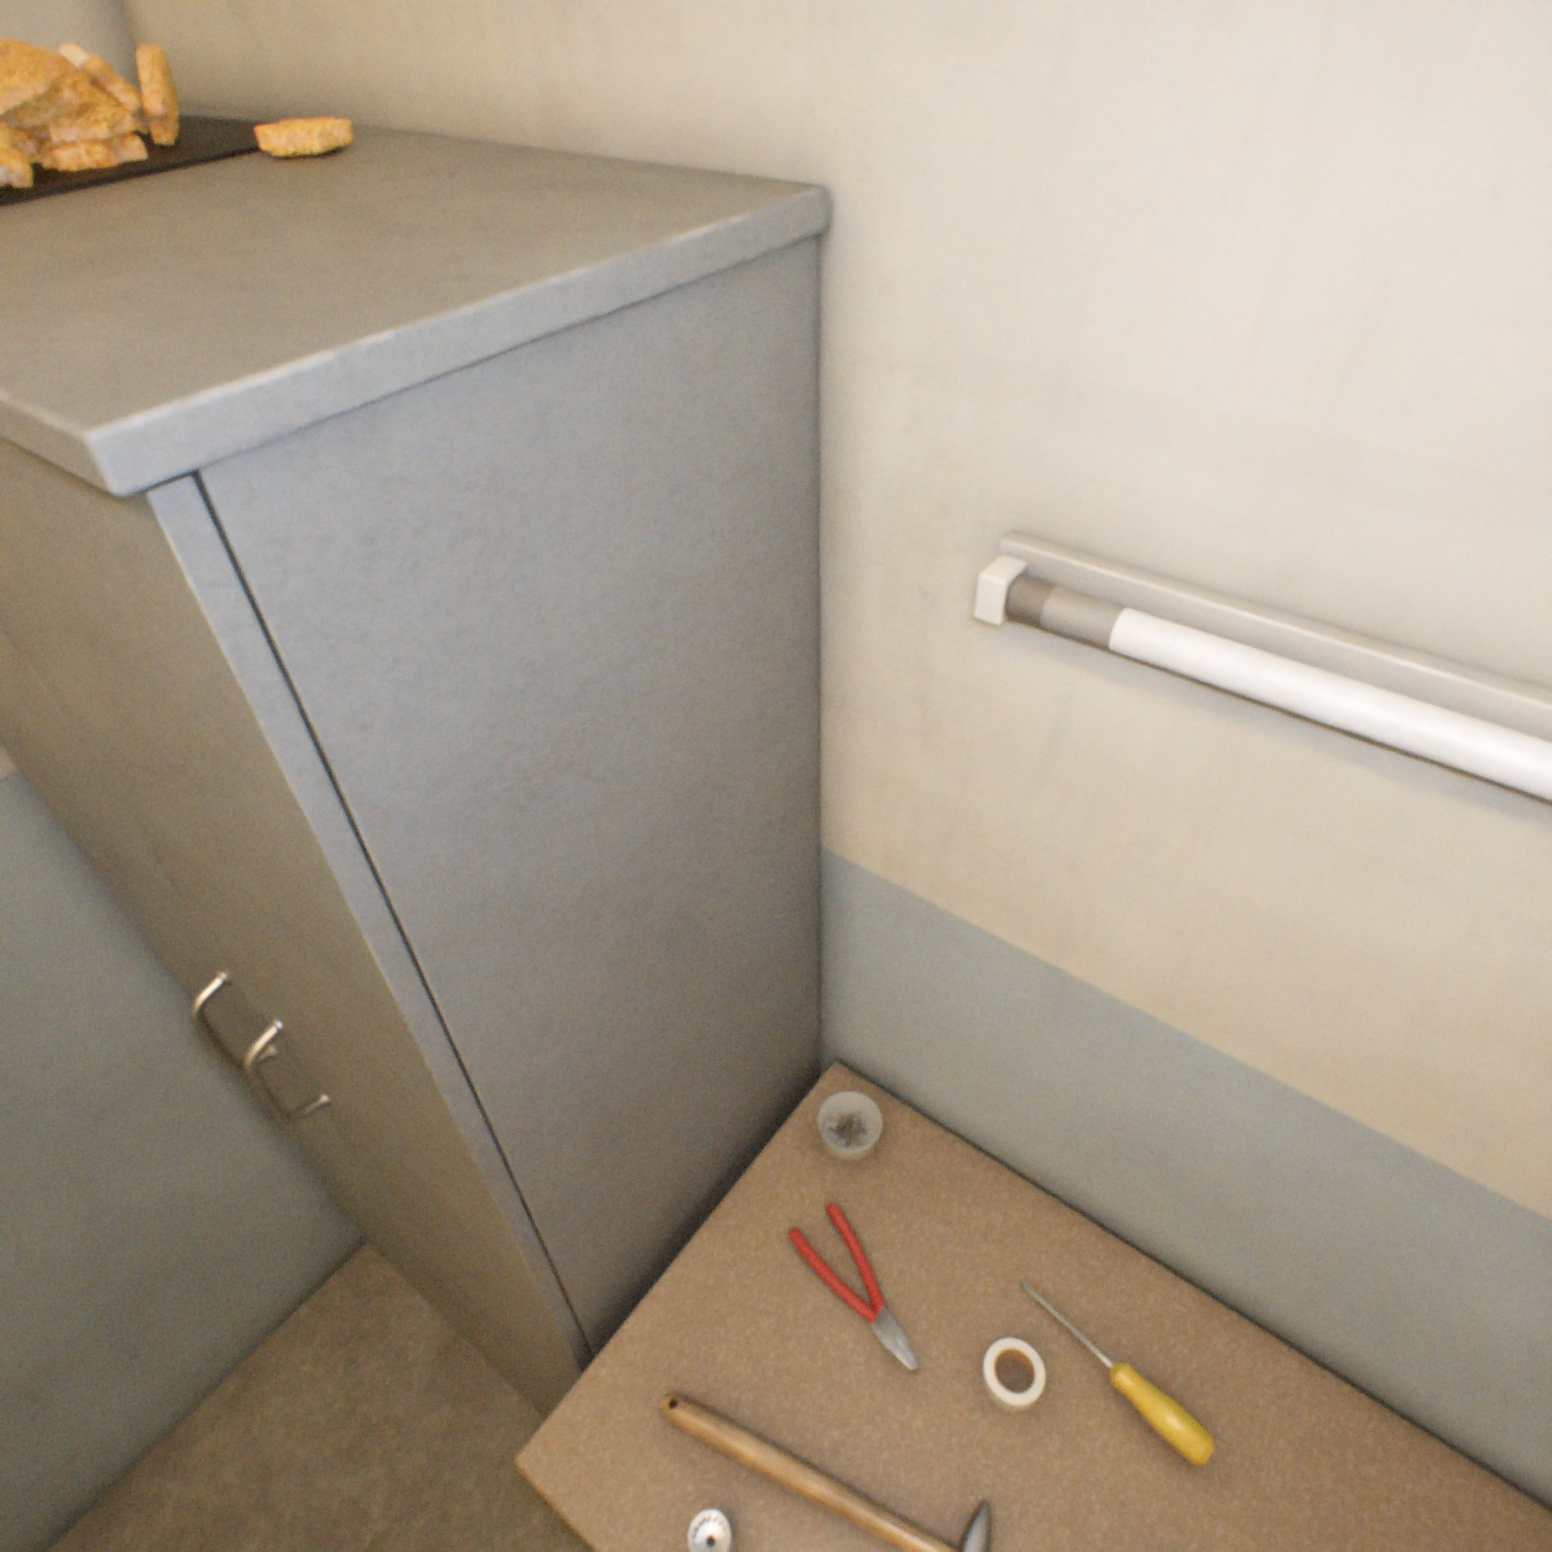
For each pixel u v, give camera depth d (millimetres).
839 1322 935
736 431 588
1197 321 485
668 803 688
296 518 390
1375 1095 689
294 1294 1747
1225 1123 801
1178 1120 836
